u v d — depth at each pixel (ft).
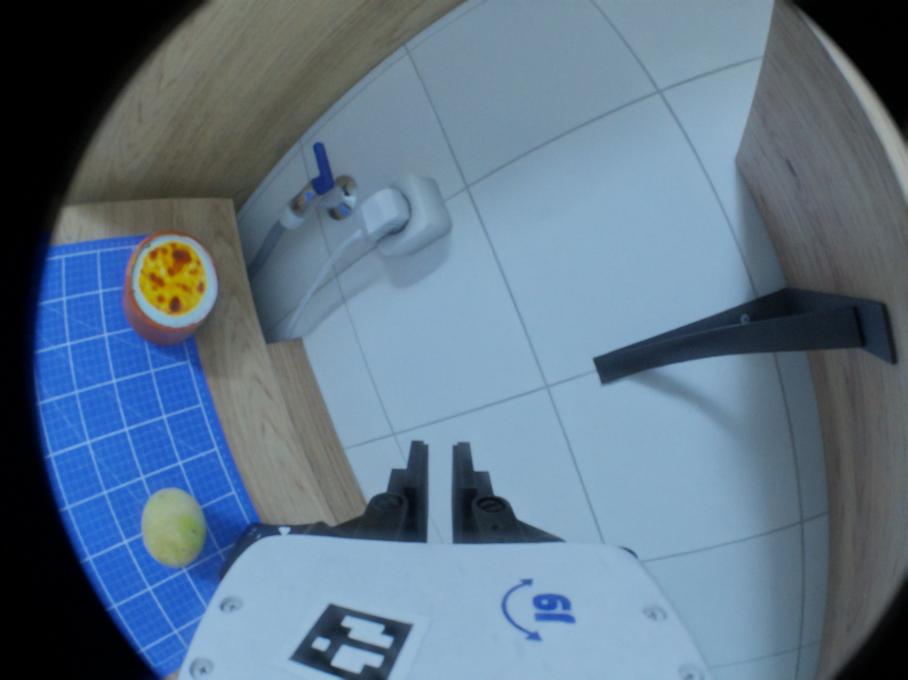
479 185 1.196
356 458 1.684
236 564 0.227
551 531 1.321
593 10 0.897
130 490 0.848
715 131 0.858
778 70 0.325
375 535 0.329
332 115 1.409
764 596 1.003
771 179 0.619
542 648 0.185
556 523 1.306
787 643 0.965
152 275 0.996
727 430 1.007
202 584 0.943
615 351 1.100
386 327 1.461
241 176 1.533
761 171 0.661
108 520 0.737
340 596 0.213
